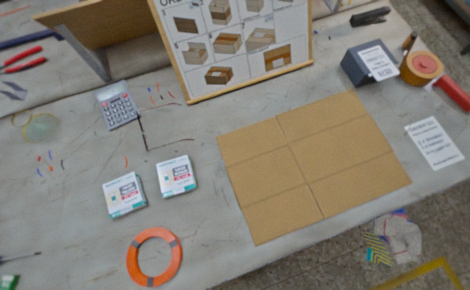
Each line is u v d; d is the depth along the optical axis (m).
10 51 0.916
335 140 0.745
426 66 0.774
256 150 0.740
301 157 0.728
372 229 1.414
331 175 0.706
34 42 0.929
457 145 0.736
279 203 0.681
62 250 0.658
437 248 1.368
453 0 1.772
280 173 0.712
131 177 0.698
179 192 0.679
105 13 0.674
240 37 0.734
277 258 0.638
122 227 0.676
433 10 2.013
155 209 0.691
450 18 1.977
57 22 0.639
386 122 0.770
